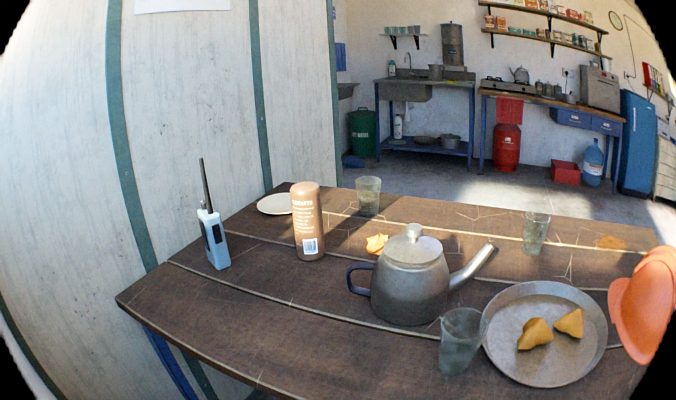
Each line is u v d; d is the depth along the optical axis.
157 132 0.675
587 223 0.715
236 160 0.938
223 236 0.651
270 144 1.073
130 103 0.591
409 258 0.476
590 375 0.301
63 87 0.422
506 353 0.406
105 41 0.484
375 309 0.525
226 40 0.816
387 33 3.611
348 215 0.871
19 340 0.284
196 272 0.664
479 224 0.779
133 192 0.628
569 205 2.434
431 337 0.474
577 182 2.805
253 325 0.519
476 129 3.602
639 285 0.334
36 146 0.387
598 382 0.277
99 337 0.536
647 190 2.214
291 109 1.153
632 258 0.521
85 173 0.513
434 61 3.518
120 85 0.551
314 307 0.559
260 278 0.641
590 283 0.500
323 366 0.437
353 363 0.439
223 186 0.902
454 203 0.896
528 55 2.997
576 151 3.104
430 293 0.474
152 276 0.642
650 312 0.263
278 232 0.807
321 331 0.504
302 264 0.681
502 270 0.602
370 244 0.688
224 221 0.872
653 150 2.025
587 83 2.459
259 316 0.540
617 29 2.118
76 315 0.484
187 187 0.782
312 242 0.665
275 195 0.977
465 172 3.287
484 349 0.405
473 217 0.814
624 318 0.350
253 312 0.549
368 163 3.672
